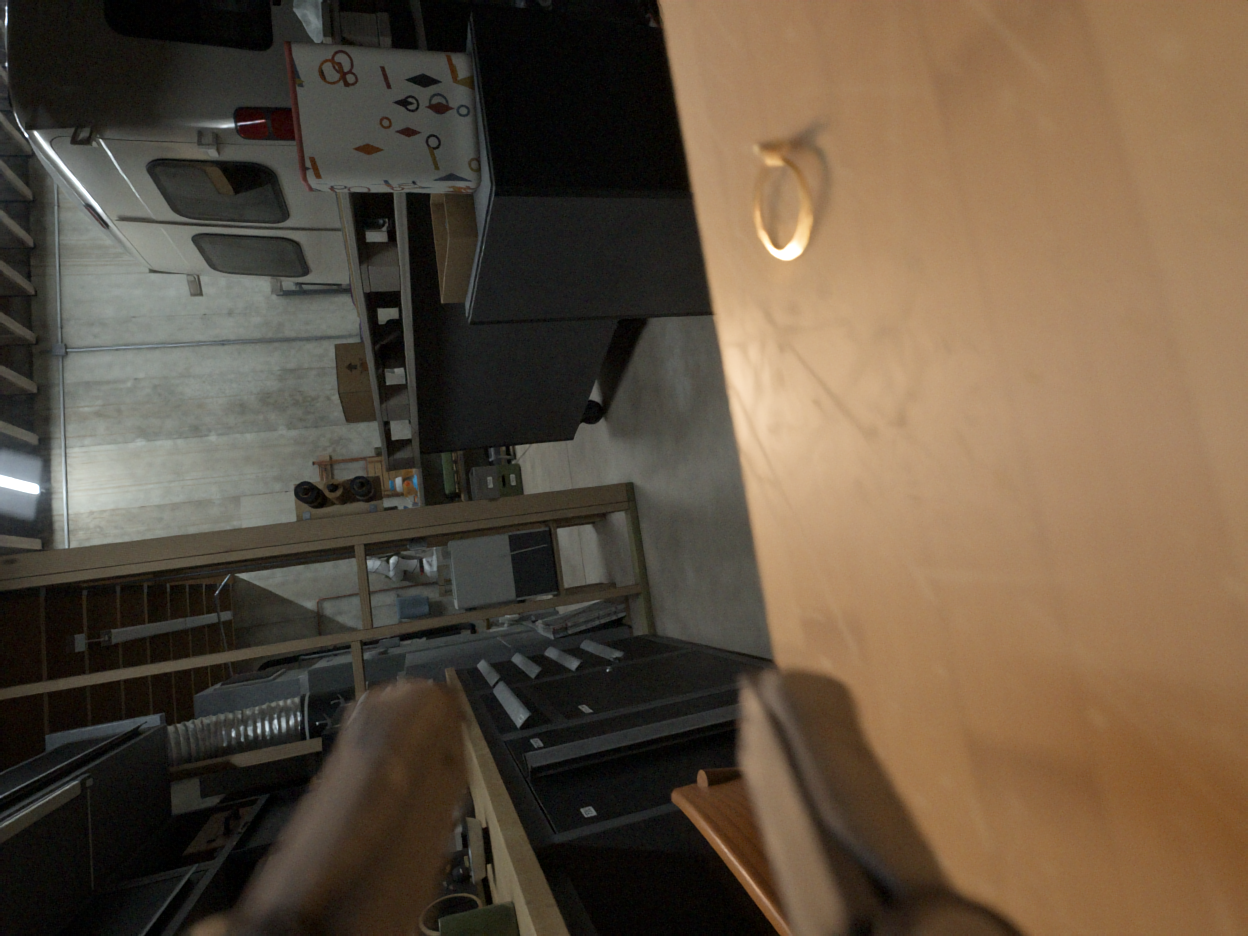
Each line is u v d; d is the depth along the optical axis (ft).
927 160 0.325
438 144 3.757
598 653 8.698
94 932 5.241
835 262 0.400
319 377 22.381
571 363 9.408
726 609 7.833
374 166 3.672
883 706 0.398
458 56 3.699
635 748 4.282
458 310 7.834
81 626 10.915
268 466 21.481
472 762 4.922
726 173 0.512
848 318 0.393
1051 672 0.288
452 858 4.749
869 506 0.393
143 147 10.812
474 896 4.275
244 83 10.680
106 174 11.384
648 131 3.874
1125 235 0.241
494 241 4.093
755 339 0.496
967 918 0.176
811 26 0.398
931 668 0.357
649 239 4.378
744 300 0.506
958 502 0.328
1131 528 0.250
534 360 9.135
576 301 5.187
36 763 6.872
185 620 15.219
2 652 9.497
